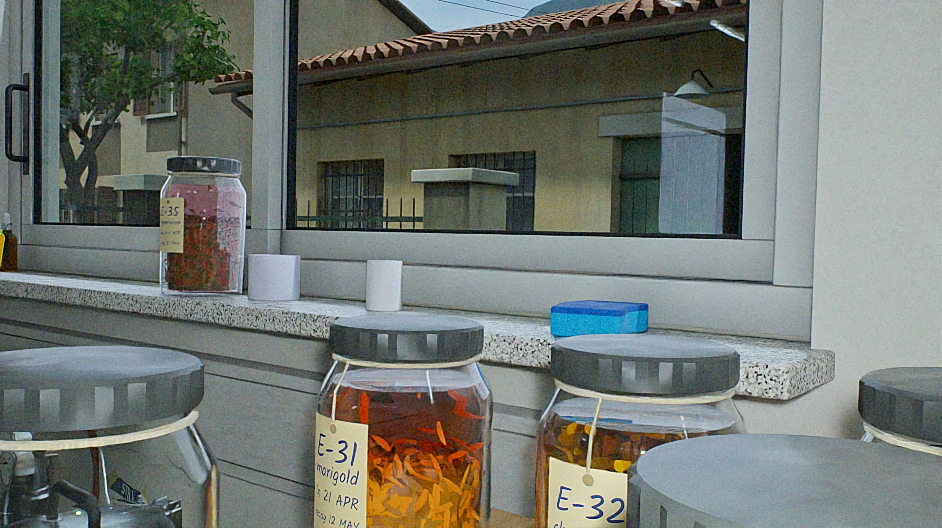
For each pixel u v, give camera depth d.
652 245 0.895
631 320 0.796
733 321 0.810
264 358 1.168
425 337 0.498
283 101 1.253
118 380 0.307
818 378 0.675
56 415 0.298
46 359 0.342
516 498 0.857
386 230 1.137
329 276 1.152
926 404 0.320
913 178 0.673
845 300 0.705
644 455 0.221
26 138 1.683
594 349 0.423
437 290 1.035
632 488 0.203
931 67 0.664
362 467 0.492
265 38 1.233
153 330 1.333
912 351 0.675
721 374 0.417
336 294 1.144
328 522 0.508
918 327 0.672
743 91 0.839
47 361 0.337
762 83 0.822
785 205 0.779
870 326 0.694
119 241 1.482
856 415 0.701
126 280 1.437
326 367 1.092
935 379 0.353
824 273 0.715
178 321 1.292
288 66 1.253
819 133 0.716
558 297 0.929
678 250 0.877
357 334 0.502
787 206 0.778
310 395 1.044
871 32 0.690
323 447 0.512
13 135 1.712
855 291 0.701
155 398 0.319
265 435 1.098
